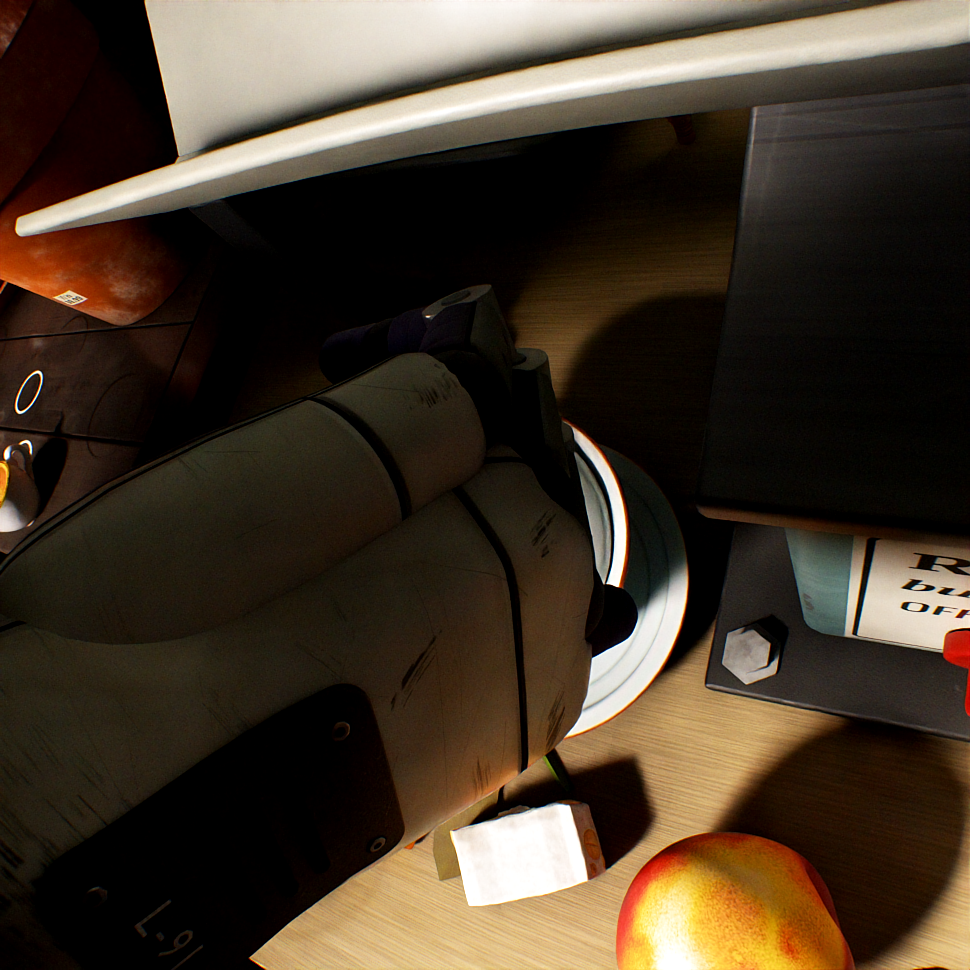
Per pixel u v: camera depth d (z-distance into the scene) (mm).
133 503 72
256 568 75
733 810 226
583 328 325
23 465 666
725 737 236
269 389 416
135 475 76
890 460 96
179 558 71
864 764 212
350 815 84
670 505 255
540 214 364
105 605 68
